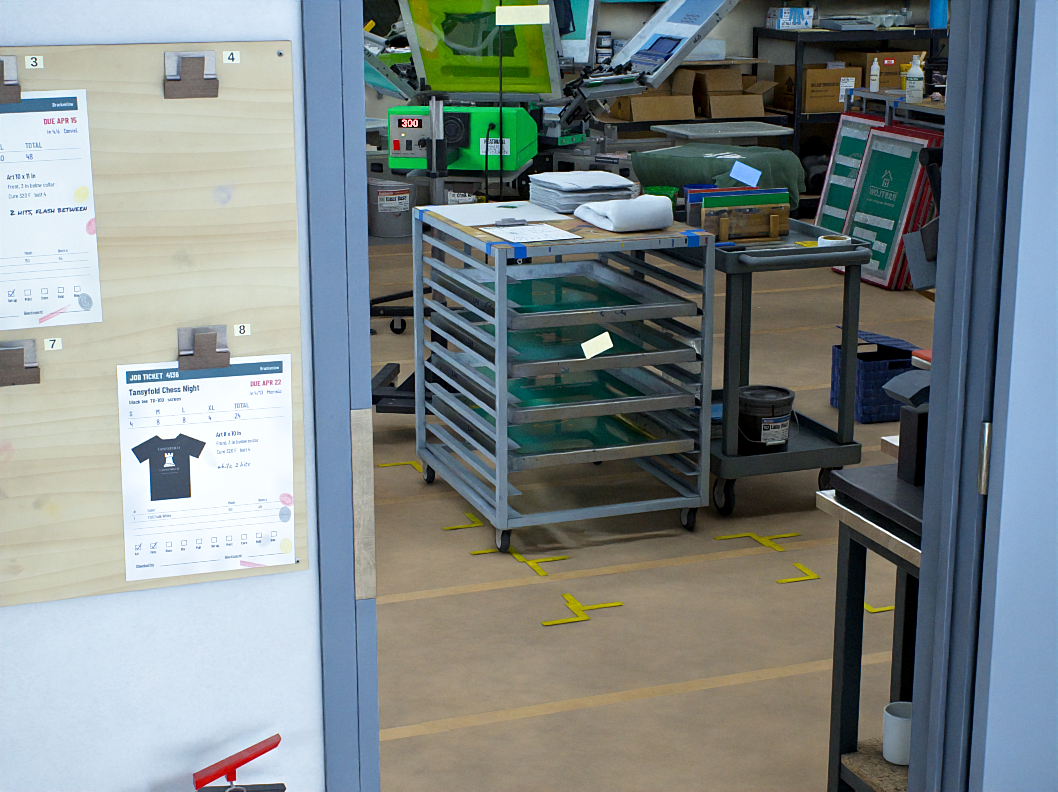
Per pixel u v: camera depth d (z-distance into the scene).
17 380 2.193
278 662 2.413
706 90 11.188
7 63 2.106
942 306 2.775
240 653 2.391
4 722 2.302
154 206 2.205
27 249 2.163
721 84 11.489
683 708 4.366
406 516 5.780
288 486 2.347
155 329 2.240
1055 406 2.658
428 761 4.091
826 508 3.348
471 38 7.200
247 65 2.204
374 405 7.110
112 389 2.239
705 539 5.564
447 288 5.788
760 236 5.911
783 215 5.926
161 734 2.379
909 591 3.761
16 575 2.251
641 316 5.373
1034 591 2.726
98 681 2.332
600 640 4.780
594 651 4.708
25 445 2.218
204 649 2.372
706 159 7.220
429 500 5.940
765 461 5.691
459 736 4.216
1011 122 2.599
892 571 5.289
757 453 5.783
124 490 2.273
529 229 5.447
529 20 2.453
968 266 2.686
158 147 2.190
